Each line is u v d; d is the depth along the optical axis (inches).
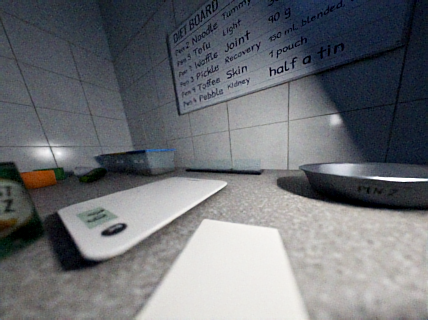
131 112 32.91
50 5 23.77
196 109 20.99
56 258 3.94
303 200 6.85
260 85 15.14
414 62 9.68
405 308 2.24
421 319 2.09
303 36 12.20
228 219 5.49
